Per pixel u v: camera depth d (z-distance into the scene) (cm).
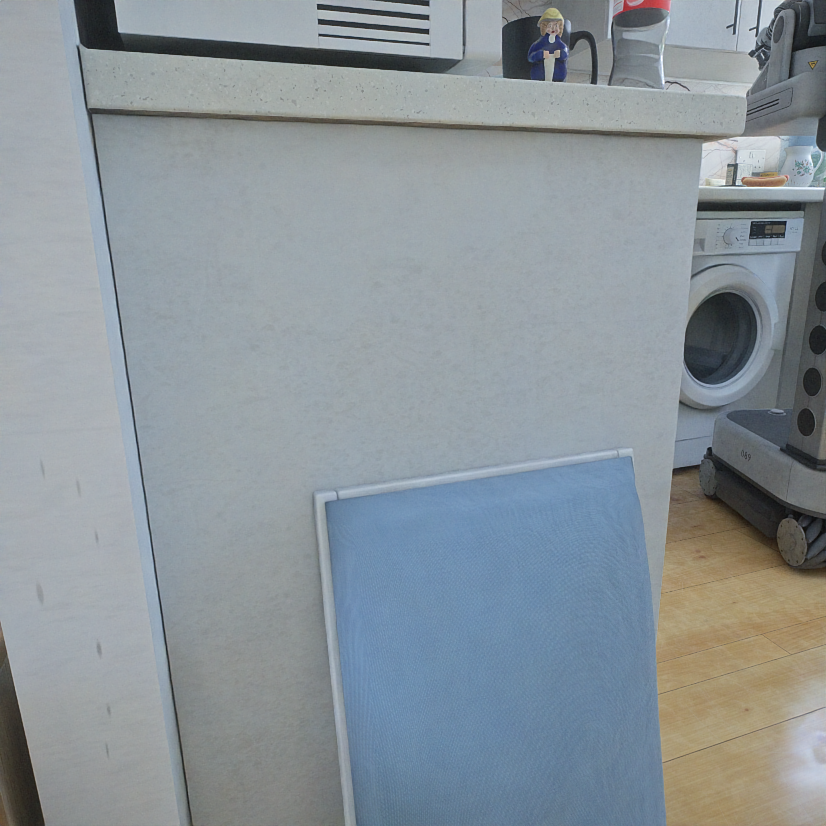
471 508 58.9
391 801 55.8
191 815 64.5
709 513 178.2
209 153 50.3
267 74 48.6
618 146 62.1
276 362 56.1
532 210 60.8
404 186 56.1
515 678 57.2
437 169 56.7
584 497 61.9
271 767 66.2
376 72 51.3
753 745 96.7
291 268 54.6
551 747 58.4
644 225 65.3
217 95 47.9
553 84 56.5
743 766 92.9
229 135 50.5
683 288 68.9
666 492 75.3
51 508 45.8
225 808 65.6
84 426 45.2
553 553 59.0
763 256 198.3
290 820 68.7
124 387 50.3
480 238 59.7
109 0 49.2
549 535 59.3
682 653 118.4
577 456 67.3
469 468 65.4
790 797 87.6
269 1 47.3
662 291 68.1
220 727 63.1
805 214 199.4
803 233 201.0
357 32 49.9
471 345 62.1
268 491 58.8
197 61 46.9
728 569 148.0
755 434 164.0
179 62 46.5
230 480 57.3
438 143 56.2
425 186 56.7
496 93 54.9
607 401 69.2
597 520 61.4
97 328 43.9
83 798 52.0
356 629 56.8
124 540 48.0
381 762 55.9
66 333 43.3
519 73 76.8
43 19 38.8
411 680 55.5
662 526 76.4
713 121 62.9
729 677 111.7
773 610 131.4
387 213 56.2
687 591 139.1
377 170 55.0
